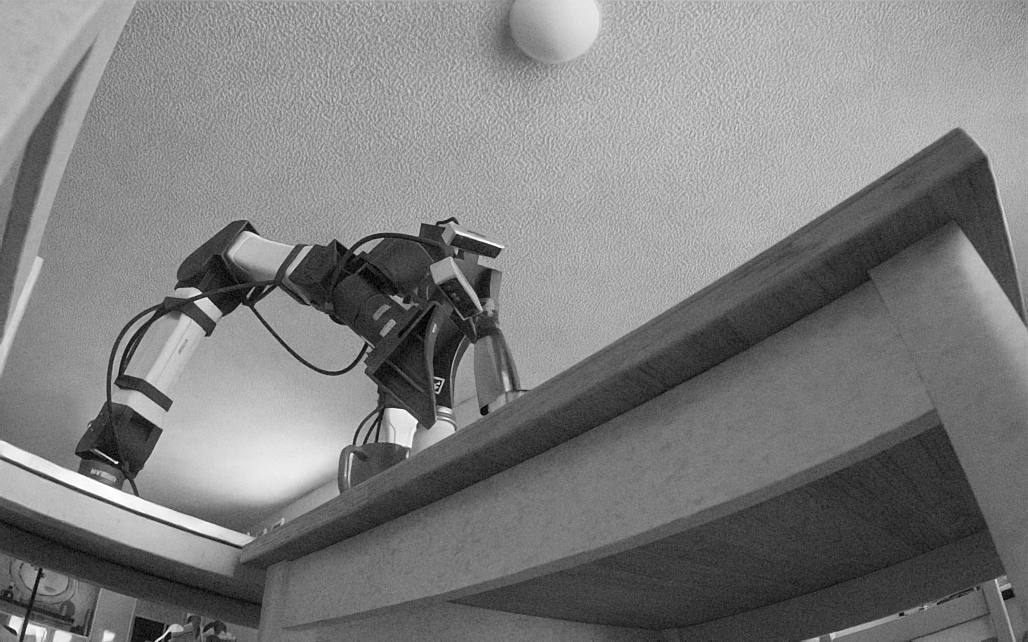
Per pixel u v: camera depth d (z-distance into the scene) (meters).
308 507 4.217
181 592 0.755
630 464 0.297
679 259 2.438
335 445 3.676
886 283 0.224
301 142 1.951
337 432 3.540
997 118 1.821
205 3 1.533
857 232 0.219
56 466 0.479
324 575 0.480
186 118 1.839
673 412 0.291
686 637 0.903
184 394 3.209
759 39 1.670
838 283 0.239
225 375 3.052
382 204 2.182
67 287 2.471
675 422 0.287
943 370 0.190
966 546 0.641
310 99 1.823
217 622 3.990
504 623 0.711
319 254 0.687
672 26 1.652
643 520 0.274
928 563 0.672
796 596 0.796
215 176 2.040
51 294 2.506
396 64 1.745
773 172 2.079
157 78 1.709
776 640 0.787
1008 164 1.987
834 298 0.247
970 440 0.171
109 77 1.682
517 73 1.782
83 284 2.460
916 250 0.218
